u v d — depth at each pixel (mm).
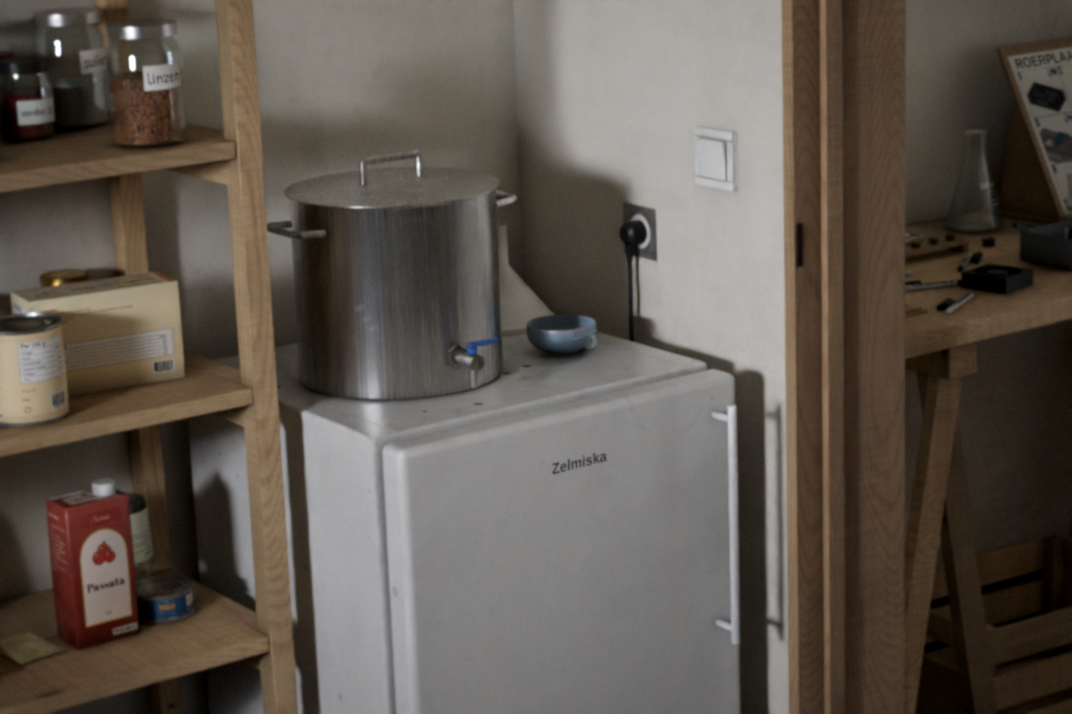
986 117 4383
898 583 3530
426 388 3236
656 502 3282
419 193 3220
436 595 3091
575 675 3253
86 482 3443
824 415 3373
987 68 4362
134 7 3354
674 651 3351
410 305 3204
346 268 3202
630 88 3527
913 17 4231
